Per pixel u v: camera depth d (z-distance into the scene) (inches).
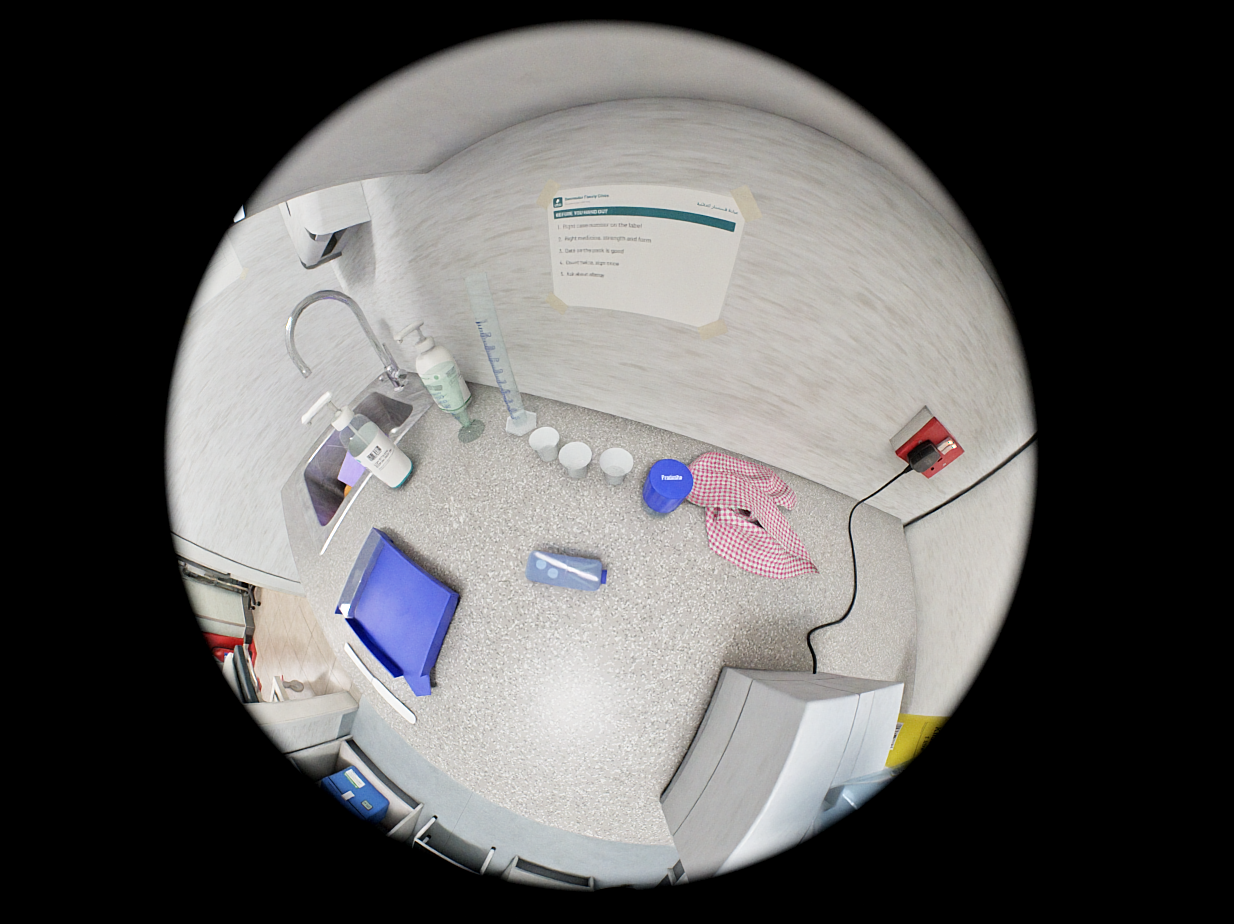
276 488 8.62
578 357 12.24
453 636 6.67
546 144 3.06
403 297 11.26
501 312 11.01
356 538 8.56
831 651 5.03
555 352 12.46
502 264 8.34
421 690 4.30
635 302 8.46
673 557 9.45
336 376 15.09
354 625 4.96
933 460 3.46
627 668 6.47
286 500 8.63
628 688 5.89
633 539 10.03
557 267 7.99
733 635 6.93
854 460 8.75
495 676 5.86
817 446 9.76
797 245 3.73
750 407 10.34
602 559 9.46
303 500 9.06
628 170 3.78
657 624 7.62
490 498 11.12
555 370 13.67
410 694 4.22
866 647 4.20
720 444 13.40
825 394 7.42
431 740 2.91
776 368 8.01
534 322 11.07
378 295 11.34
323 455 13.72
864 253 2.27
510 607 7.91
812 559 8.54
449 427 14.35
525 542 9.81
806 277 4.43
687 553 9.54
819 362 6.57
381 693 3.58
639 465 12.56
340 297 7.72
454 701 4.67
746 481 11.27
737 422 11.49
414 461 12.43
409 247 7.45
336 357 14.20
